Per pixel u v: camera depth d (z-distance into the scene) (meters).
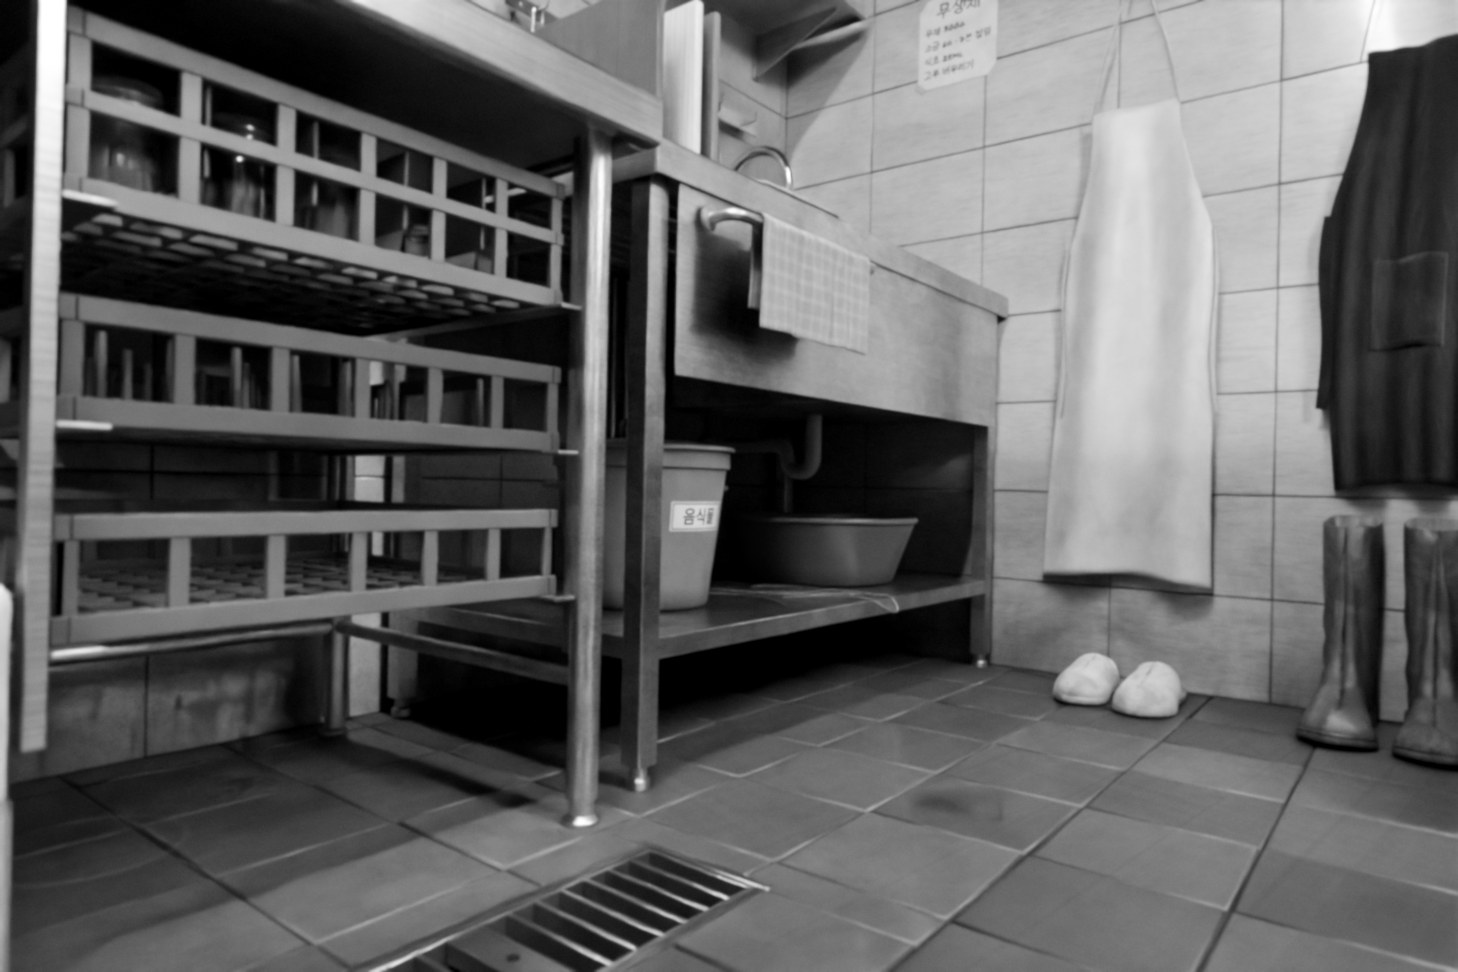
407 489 1.535
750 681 1.877
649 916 0.864
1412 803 1.208
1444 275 1.566
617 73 1.340
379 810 1.105
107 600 0.890
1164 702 1.638
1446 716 1.428
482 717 1.548
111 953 0.761
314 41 0.863
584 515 1.059
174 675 1.311
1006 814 1.134
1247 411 1.797
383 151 1.148
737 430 2.347
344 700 1.423
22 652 0.654
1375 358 1.630
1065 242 2.024
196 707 1.335
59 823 1.041
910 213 2.262
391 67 0.914
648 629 1.192
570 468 1.079
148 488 1.282
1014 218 2.097
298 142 0.874
